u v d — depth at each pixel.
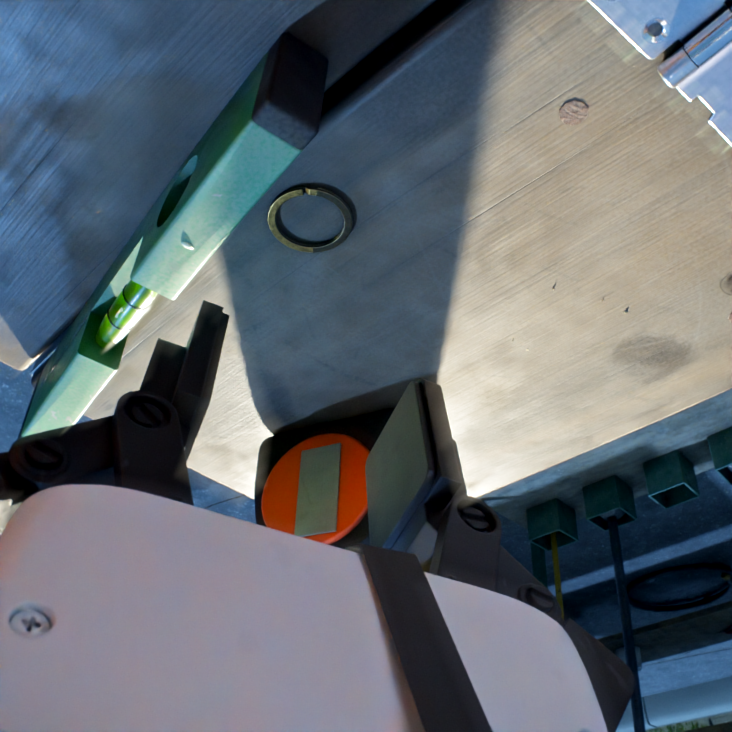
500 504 2.057
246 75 0.239
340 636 0.104
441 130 0.255
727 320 0.326
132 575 0.099
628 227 0.286
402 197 0.279
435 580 0.127
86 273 0.314
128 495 0.112
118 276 0.286
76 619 0.089
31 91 0.242
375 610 0.113
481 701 0.105
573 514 2.059
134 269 0.255
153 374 0.159
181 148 0.263
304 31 0.226
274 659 0.096
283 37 0.222
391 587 0.118
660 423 1.734
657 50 0.225
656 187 0.270
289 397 0.381
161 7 0.219
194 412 0.148
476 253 0.300
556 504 2.012
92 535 0.102
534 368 0.357
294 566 0.114
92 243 0.300
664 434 1.771
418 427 0.177
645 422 0.390
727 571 2.475
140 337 0.347
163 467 0.130
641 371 0.357
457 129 0.254
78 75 0.238
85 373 0.299
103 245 0.301
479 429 0.399
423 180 0.273
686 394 0.370
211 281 0.317
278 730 0.087
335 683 0.096
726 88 0.233
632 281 0.309
